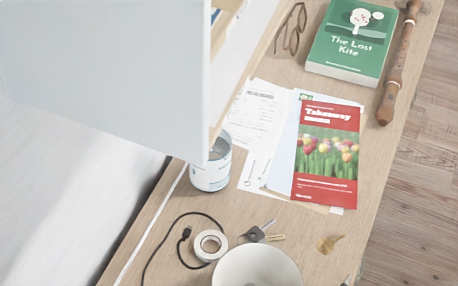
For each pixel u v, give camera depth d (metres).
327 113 1.046
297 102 1.060
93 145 0.740
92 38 0.444
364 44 1.128
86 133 0.712
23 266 0.674
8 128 0.562
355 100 1.073
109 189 0.831
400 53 1.113
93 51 0.454
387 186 1.956
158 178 1.012
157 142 0.504
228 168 0.912
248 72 0.559
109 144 0.783
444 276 1.767
